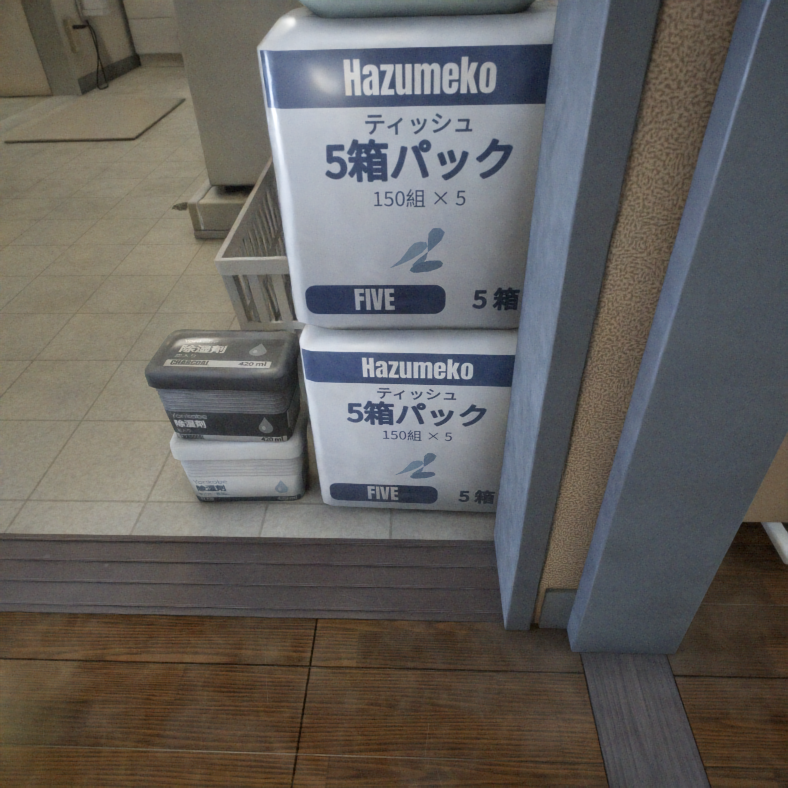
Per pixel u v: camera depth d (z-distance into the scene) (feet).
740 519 1.468
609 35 0.913
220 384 2.009
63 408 2.916
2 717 1.766
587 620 1.764
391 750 1.667
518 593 1.812
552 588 1.839
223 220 4.391
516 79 1.368
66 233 4.636
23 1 7.906
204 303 3.704
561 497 1.588
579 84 1.038
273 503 2.397
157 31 9.981
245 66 3.908
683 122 1.011
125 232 4.621
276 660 1.882
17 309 3.707
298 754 1.666
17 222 4.843
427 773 1.620
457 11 1.334
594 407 1.396
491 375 1.874
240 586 2.094
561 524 1.654
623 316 1.245
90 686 1.832
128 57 10.035
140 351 3.296
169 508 2.391
